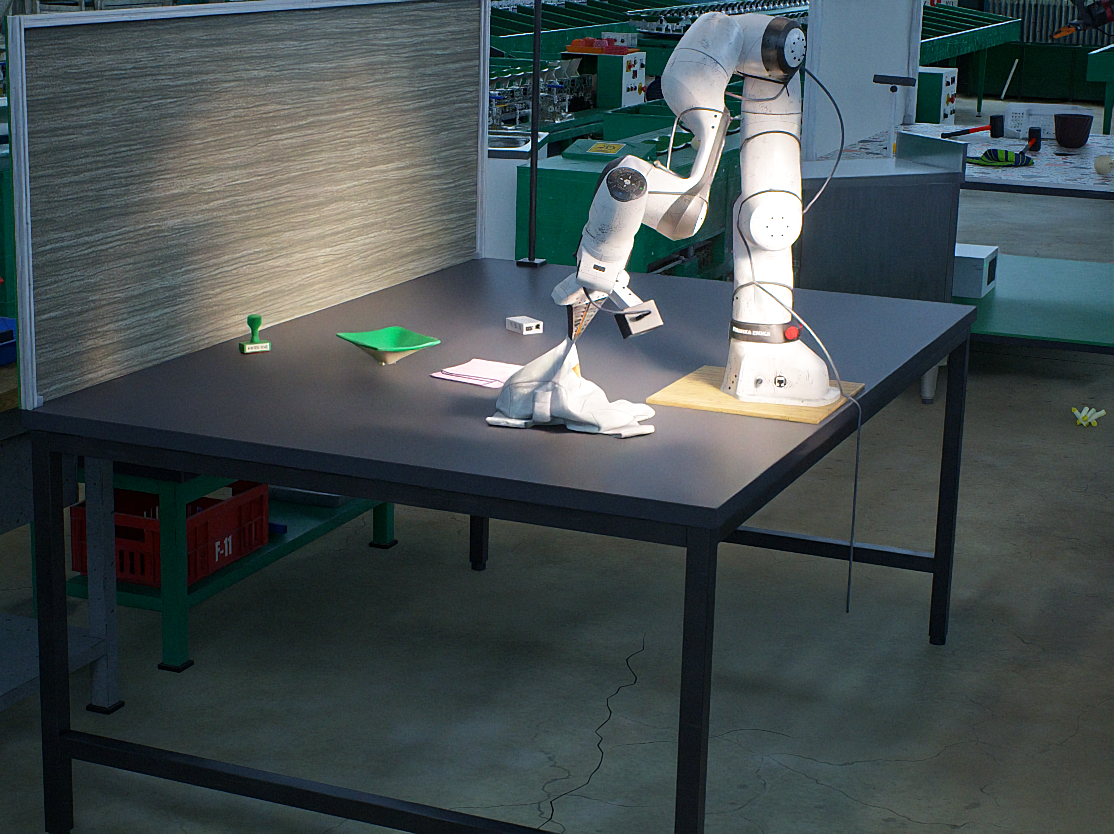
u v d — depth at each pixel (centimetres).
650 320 347.3
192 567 479.0
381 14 471.8
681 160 722.5
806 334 449.0
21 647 438.3
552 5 1816.6
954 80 1107.6
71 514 481.3
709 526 318.2
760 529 518.6
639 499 321.9
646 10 1541.1
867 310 477.8
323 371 401.7
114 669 448.5
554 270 519.0
